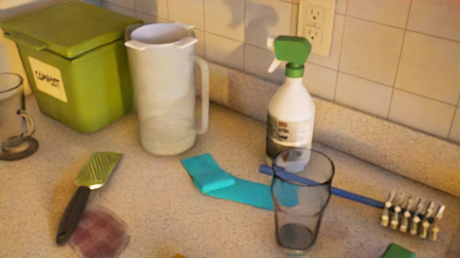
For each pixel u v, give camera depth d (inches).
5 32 40.09
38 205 33.43
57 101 40.55
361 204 33.80
